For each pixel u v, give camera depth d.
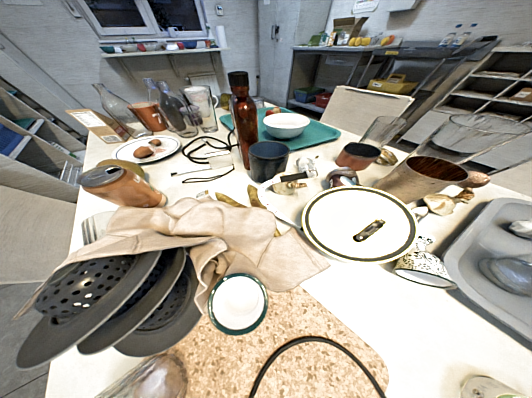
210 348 0.153
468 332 0.158
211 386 0.136
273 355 0.146
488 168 1.319
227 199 0.290
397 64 1.568
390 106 0.596
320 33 1.638
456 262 0.188
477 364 0.143
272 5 1.812
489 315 0.167
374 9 1.480
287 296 0.182
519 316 0.164
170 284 0.127
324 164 0.372
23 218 0.408
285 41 1.937
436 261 0.171
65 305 0.096
